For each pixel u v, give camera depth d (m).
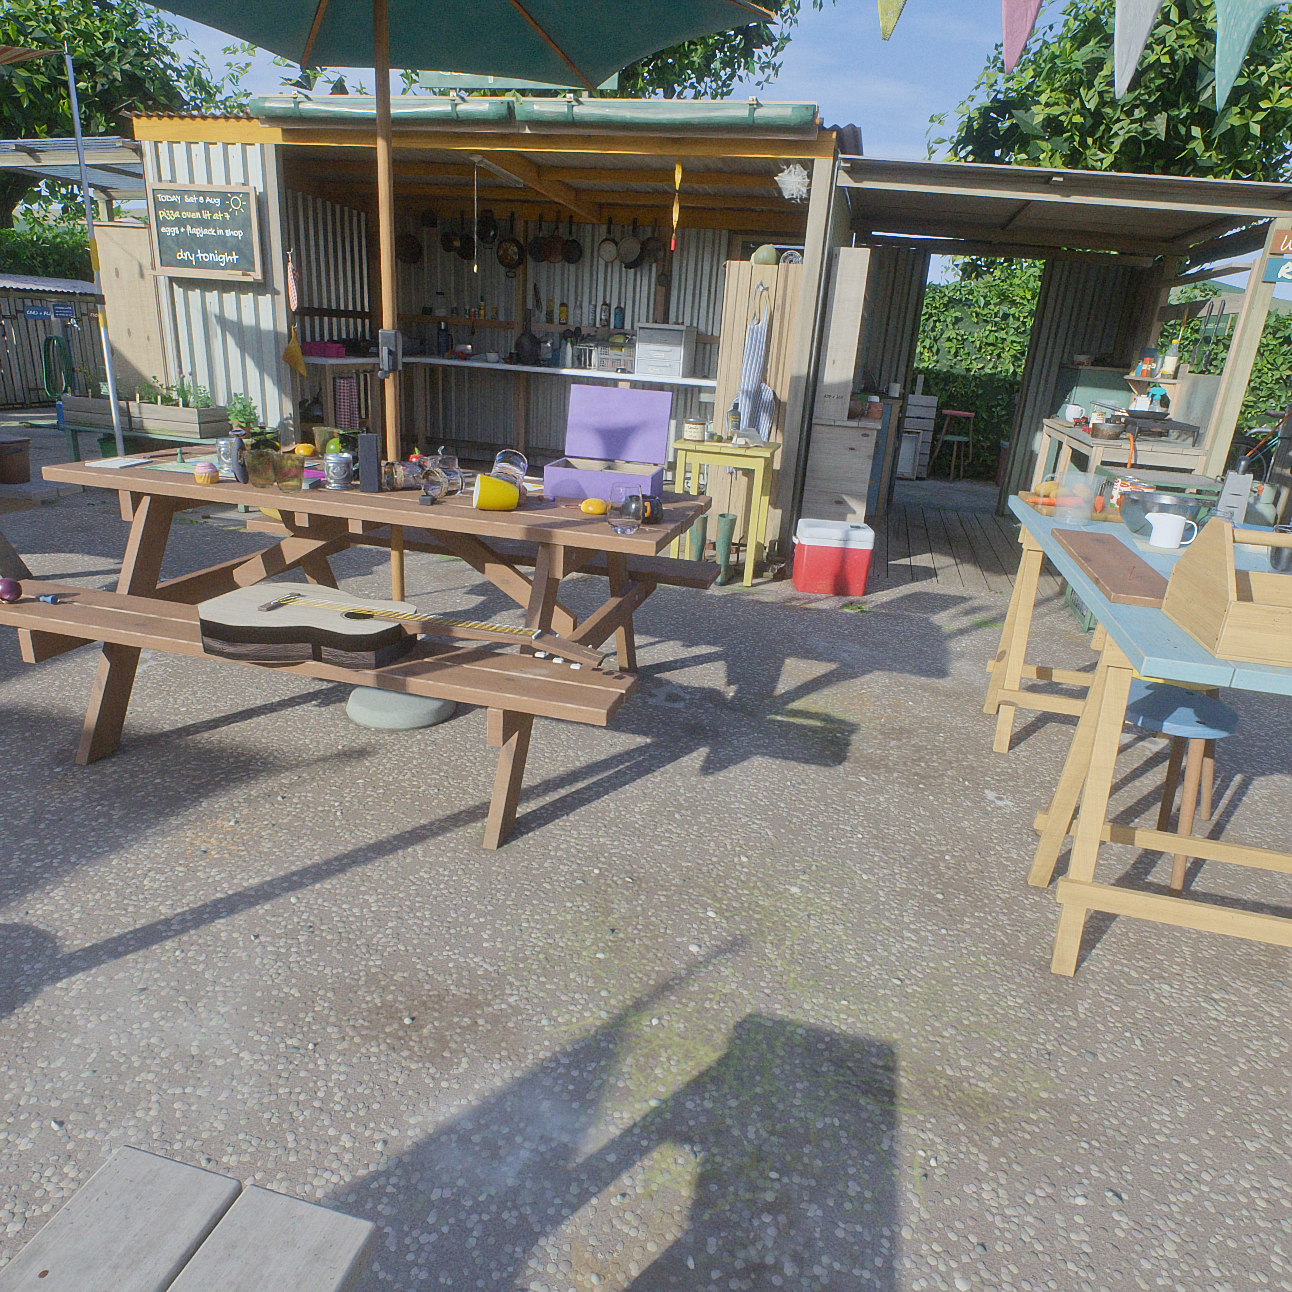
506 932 1.864
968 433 9.141
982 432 9.144
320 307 7.154
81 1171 1.293
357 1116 1.413
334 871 2.027
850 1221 1.300
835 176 4.458
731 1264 1.227
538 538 2.192
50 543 4.499
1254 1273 1.266
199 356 5.651
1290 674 1.429
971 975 1.834
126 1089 1.432
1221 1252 1.293
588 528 2.209
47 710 2.706
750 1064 1.569
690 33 2.442
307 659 2.047
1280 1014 1.785
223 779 2.385
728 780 2.573
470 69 2.949
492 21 2.721
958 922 2.002
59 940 1.750
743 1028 1.650
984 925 1.998
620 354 7.042
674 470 7.650
